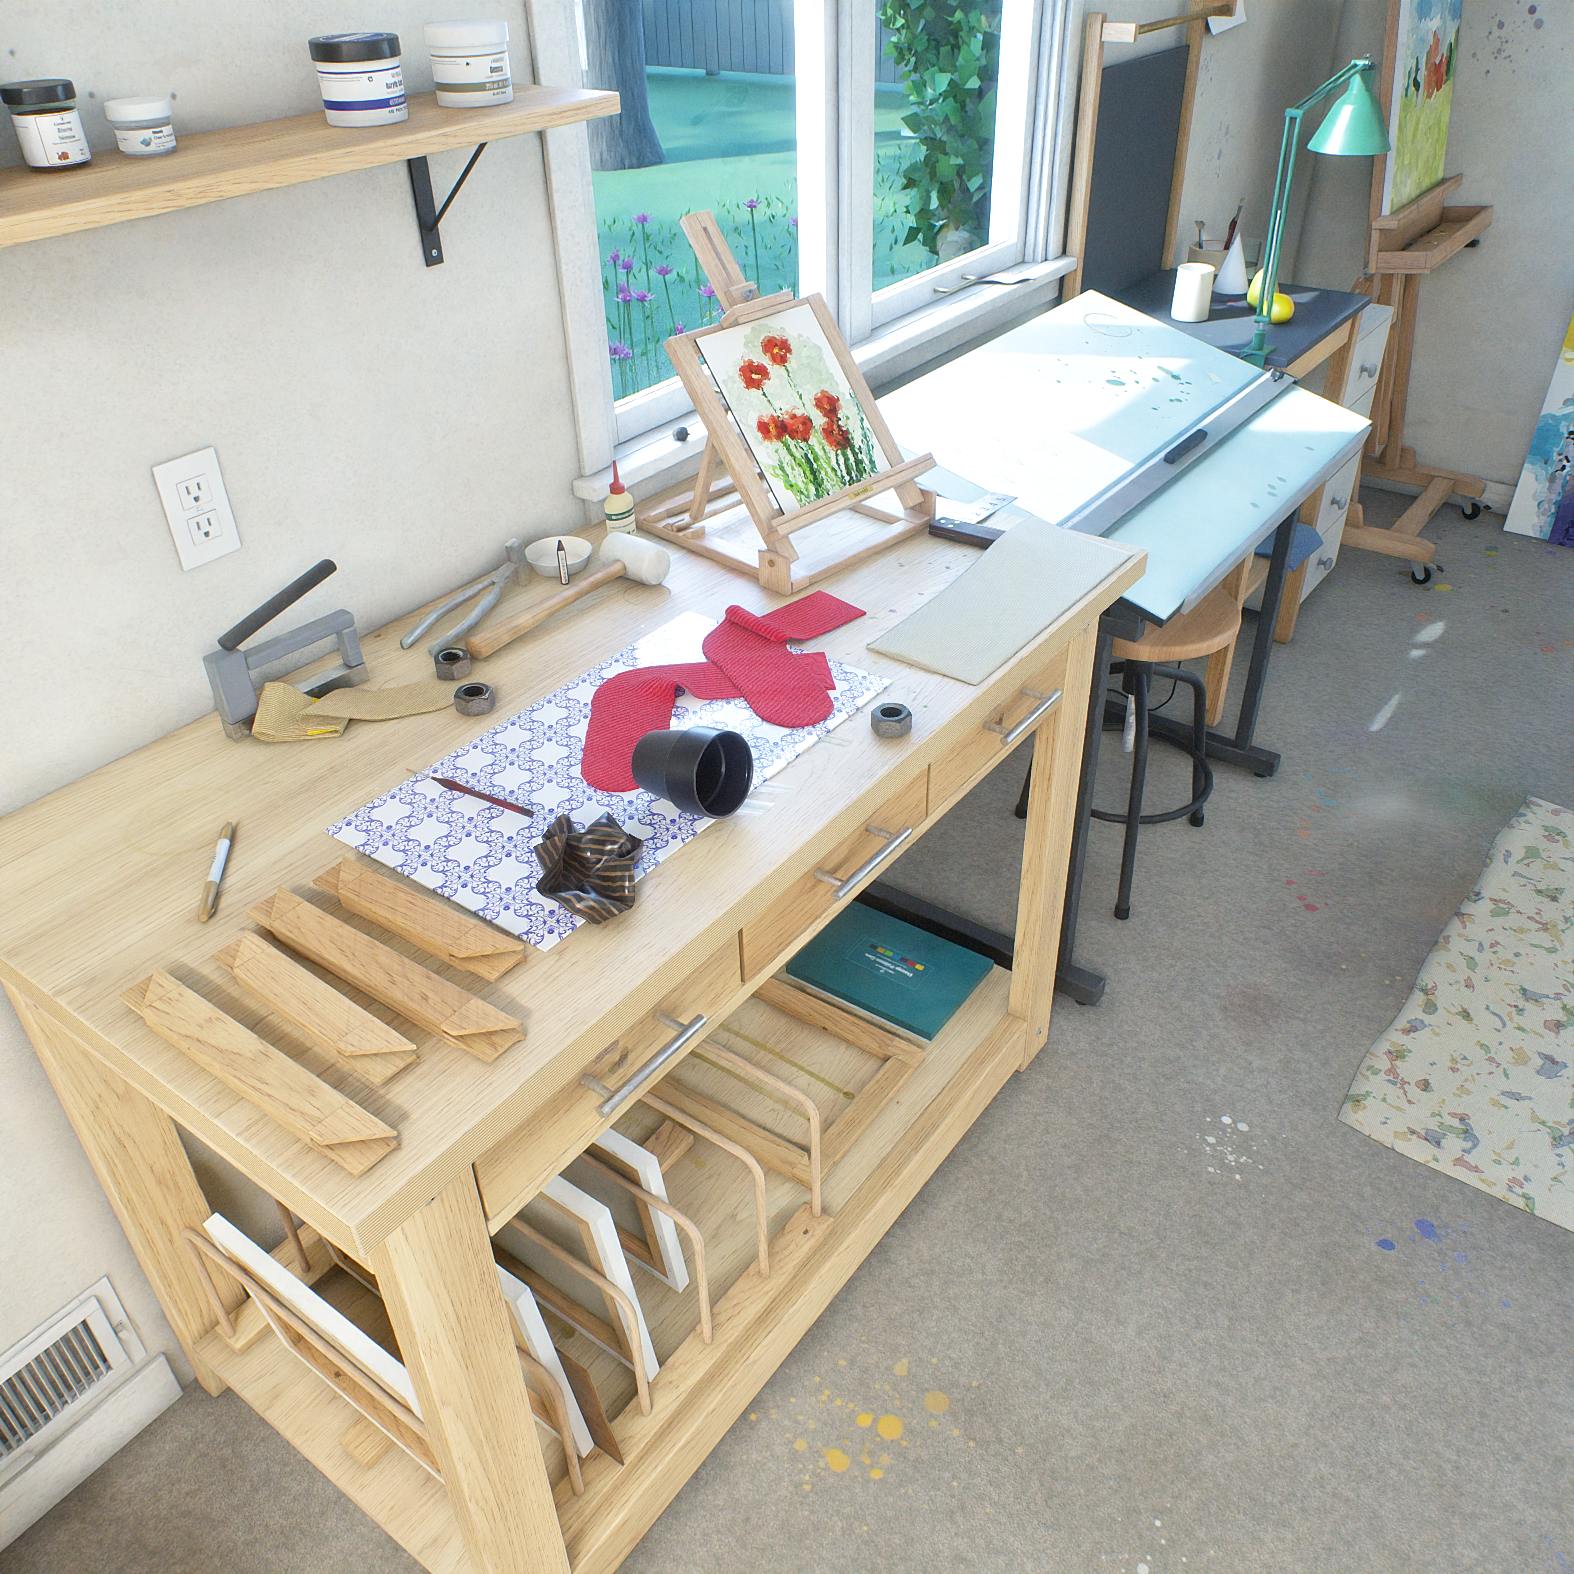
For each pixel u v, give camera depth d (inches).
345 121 49.62
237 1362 66.55
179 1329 66.75
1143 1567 61.95
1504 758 114.86
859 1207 73.13
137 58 47.23
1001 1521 63.84
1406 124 126.02
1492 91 137.01
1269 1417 67.66
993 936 94.94
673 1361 65.17
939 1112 78.45
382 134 48.27
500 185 61.61
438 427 63.33
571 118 53.69
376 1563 63.04
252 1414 69.29
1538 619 134.77
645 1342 62.49
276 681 60.37
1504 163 139.34
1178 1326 71.94
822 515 65.56
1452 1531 62.86
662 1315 68.06
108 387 50.23
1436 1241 75.81
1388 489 161.84
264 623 55.15
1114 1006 91.79
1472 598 138.82
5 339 46.79
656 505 74.07
